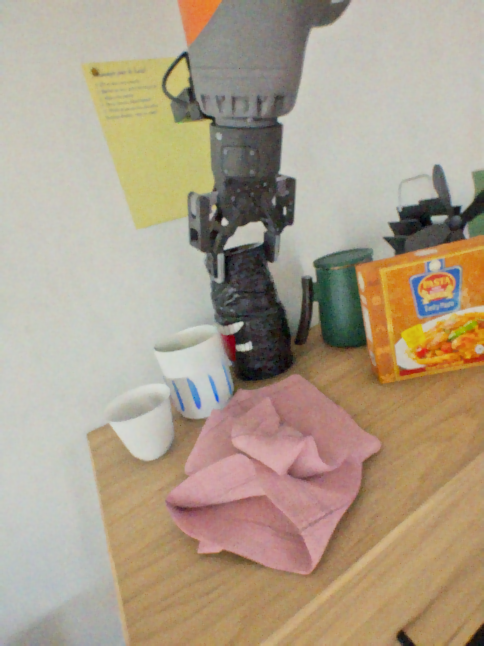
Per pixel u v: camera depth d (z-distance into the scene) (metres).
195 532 0.251
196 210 0.357
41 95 0.392
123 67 0.424
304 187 0.573
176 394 0.408
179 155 0.471
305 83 0.544
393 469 0.274
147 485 0.329
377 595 0.238
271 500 0.241
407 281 0.349
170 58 0.447
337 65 0.566
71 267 0.432
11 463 0.435
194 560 0.244
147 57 0.436
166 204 0.473
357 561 0.215
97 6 0.404
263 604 0.206
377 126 0.624
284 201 0.430
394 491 0.255
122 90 0.427
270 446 0.268
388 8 0.596
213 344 0.401
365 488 0.264
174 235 0.486
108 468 0.370
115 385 0.480
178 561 0.246
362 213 0.639
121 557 0.262
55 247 0.421
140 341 0.486
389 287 0.352
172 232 0.484
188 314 0.513
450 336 0.364
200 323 0.524
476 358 0.369
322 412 0.342
